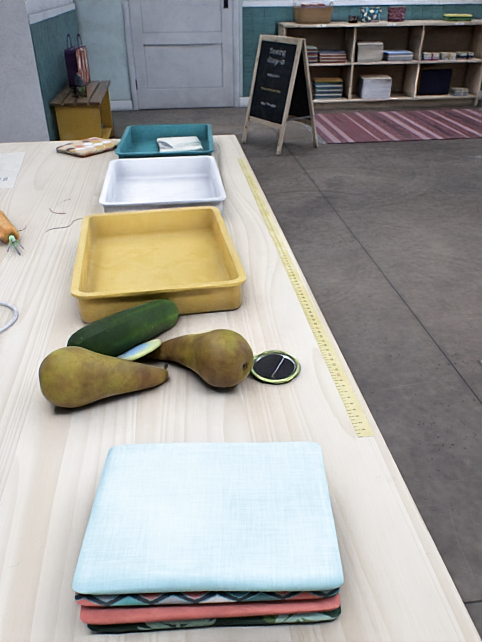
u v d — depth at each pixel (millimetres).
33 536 451
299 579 356
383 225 3172
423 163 4226
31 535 452
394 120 5484
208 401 594
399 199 3543
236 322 731
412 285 2551
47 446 538
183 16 5650
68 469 513
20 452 532
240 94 6071
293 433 552
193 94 6015
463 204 3458
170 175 1254
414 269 2691
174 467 438
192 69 5904
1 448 537
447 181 3849
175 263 874
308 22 5524
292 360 648
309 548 374
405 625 387
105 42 5665
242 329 716
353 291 2506
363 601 403
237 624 385
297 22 5564
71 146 1455
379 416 1790
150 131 1523
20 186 1219
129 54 5733
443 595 406
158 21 5644
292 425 562
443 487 1540
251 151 4551
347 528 456
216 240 941
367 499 481
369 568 425
